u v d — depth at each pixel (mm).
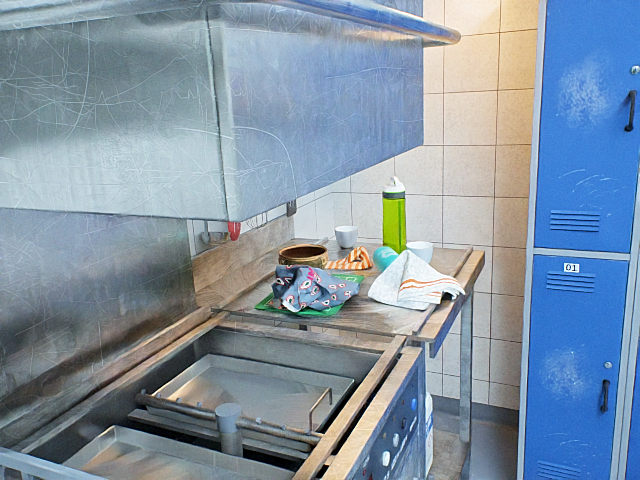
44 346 1041
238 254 1774
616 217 1600
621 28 1479
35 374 1028
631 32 1473
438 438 2017
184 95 508
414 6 980
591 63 1527
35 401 1032
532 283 1748
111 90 541
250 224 1854
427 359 2471
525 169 2094
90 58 541
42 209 626
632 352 1679
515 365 2310
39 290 1024
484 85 2077
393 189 1660
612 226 1611
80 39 540
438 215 2278
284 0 441
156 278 1306
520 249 2178
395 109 920
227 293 1565
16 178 629
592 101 1550
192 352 1418
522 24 1973
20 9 491
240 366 1375
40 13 484
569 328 1736
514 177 2117
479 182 2176
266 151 552
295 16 589
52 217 1039
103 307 1165
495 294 2266
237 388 1298
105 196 581
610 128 1549
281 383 1309
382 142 871
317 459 847
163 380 1323
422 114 1076
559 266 1700
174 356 1354
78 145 578
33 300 1014
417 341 1255
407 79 971
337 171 717
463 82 2104
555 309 1738
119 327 1209
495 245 2214
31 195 627
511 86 2040
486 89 2077
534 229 1712
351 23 728
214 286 1628
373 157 838
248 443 1099
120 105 541
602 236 1629
